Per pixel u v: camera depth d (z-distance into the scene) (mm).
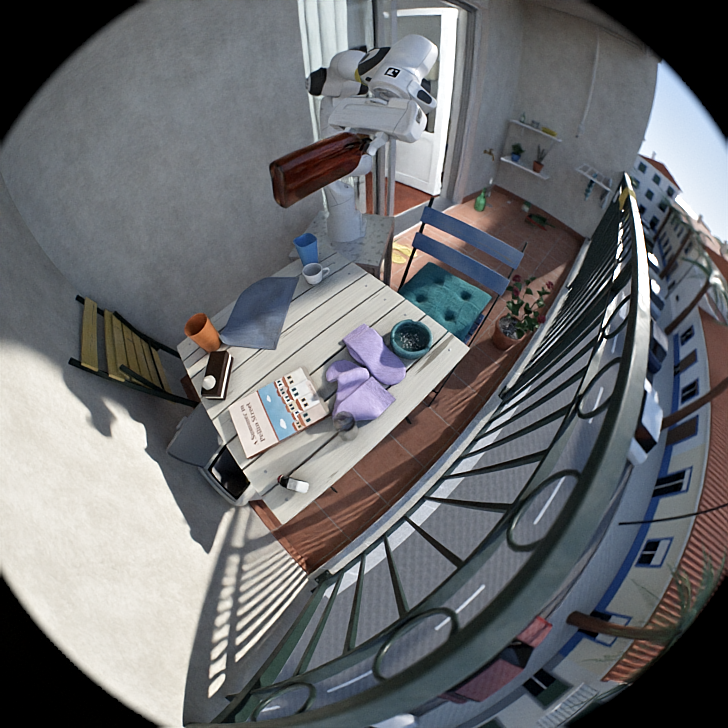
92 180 385
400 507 963
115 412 540
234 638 276
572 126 1229
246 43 363
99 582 138
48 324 346
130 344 750
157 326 1006
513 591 128
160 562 318
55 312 394
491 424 1116
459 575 241
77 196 370
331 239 1051
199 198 787
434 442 1198
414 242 939
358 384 578
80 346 493
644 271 311
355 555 867
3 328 147
